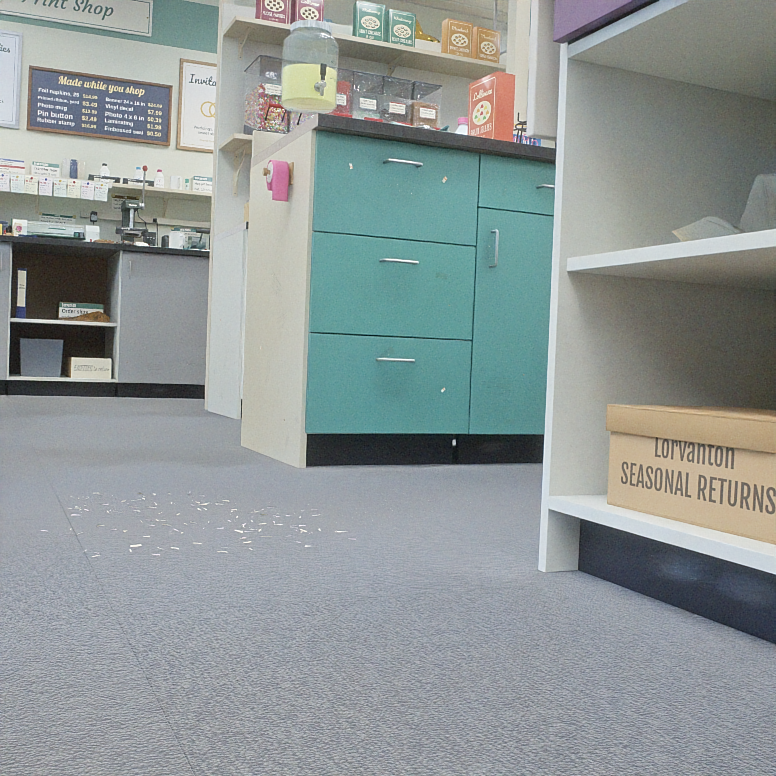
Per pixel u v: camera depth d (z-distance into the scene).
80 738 0.685
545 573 1.298
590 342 1.316
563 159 1.285
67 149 5.883
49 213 5.859
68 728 0.702
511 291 2.603
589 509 1.213
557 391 1.298
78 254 5.789
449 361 2.536
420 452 2.597
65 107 5.851
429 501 1.924
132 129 6.022
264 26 4.370
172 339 5.585
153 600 1.077
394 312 2.464
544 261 2.642
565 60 1.284
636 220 1.339
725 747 0.713
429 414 2.519
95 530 1.476
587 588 1.218
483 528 1.634
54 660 0.854
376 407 2.456
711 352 1.406
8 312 5.229
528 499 2.005
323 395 2.396
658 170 1.351
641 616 1.089
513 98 2.599
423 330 2.500
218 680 0.822
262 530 1.536
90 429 3.293
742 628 1.035
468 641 0.968
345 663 0.883
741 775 0.663
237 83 4.560
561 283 1.293
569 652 0.942
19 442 2.757
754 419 1.012
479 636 0.987
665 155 1.355
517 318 2.615
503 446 2.703
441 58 4.745
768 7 1.063
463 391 2.557
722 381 1.417
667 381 1.375
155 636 0.942
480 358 2.574
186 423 3.742
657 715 0.776
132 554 1.315
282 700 0.781
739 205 1.415
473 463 2.666
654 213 1.351
